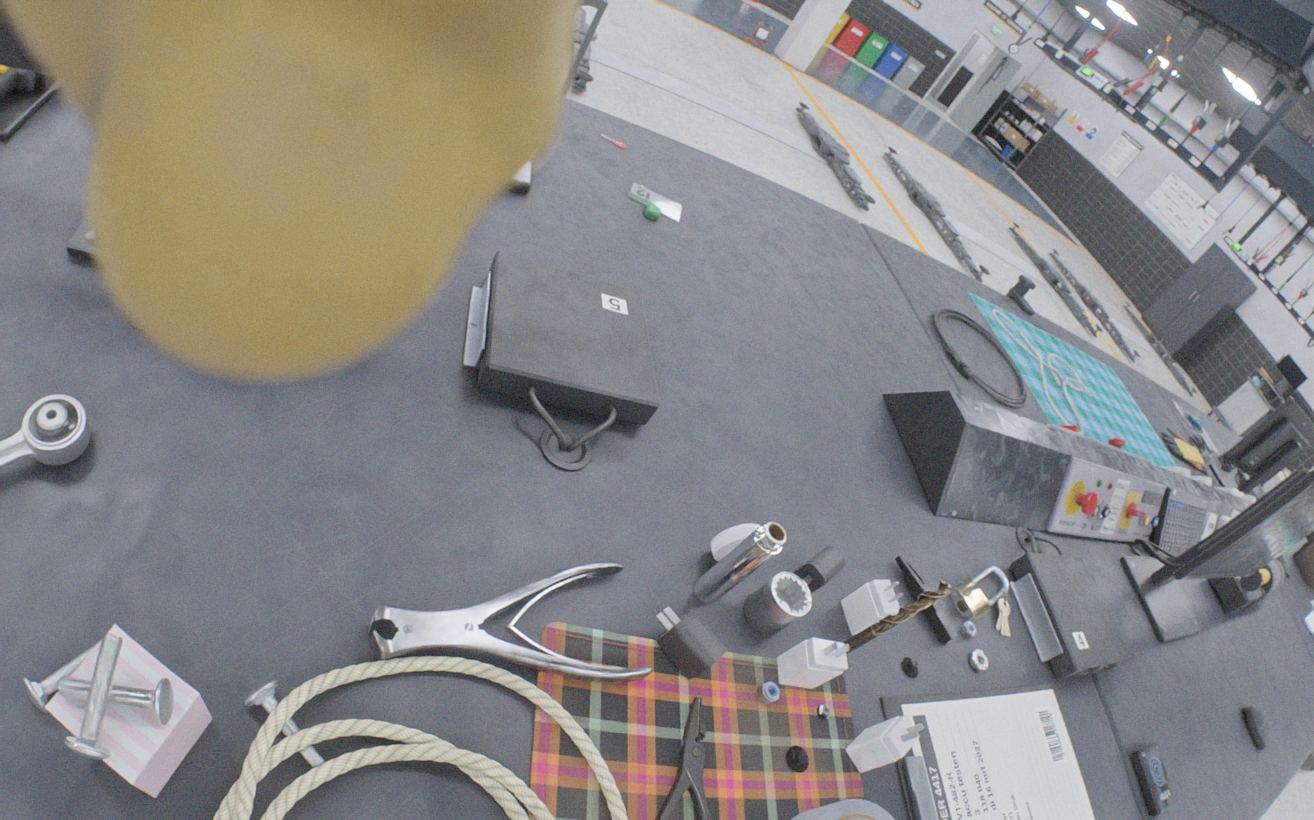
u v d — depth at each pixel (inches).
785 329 37.46
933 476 32.78
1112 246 426.61
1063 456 36.07
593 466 23.98
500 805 14.58
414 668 15.78
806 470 29.64
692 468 26.30
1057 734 24.99
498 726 16.06
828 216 54.64
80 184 20.23
